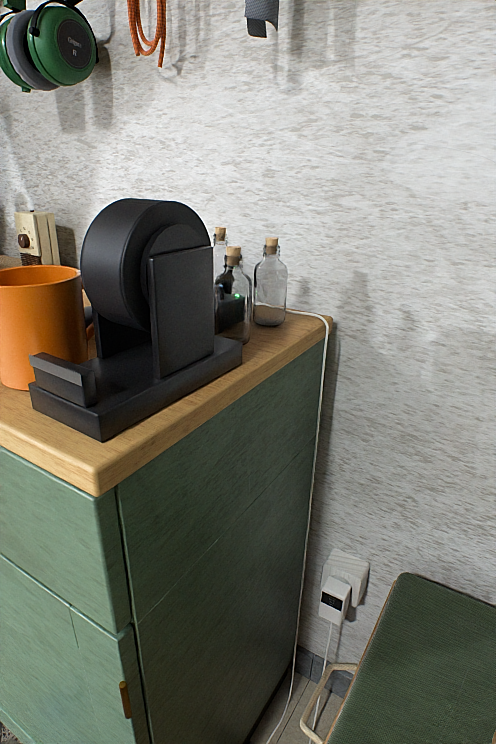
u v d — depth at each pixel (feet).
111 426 1.062
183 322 1.207
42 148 2.648
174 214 1.146
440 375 1.876
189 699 1.675
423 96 1.570
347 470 2.280
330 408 2.211
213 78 1.953
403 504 2.175
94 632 1.272
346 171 1.798
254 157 1.980
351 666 1.769
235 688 2.082
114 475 1.020
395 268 1.827
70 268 1.347
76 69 2.033
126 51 2.131
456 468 1.973
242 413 1.501
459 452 1.942
